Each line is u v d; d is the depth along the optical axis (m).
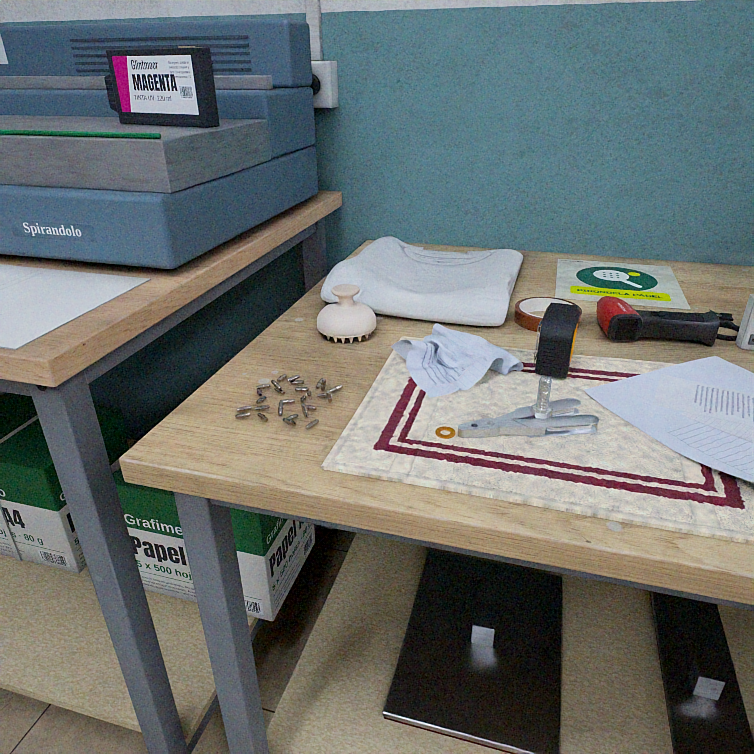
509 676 1.017
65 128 0.814
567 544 0.470
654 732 0.951
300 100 1.020
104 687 1.027
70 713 1.172
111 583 0.726
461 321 0.839
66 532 1.204
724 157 1.027
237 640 0.724
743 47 0.952
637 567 0.461
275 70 0.976
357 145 1.192
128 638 0.773
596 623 1.135
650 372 0.703
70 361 0.566
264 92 0.903
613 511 0.493
